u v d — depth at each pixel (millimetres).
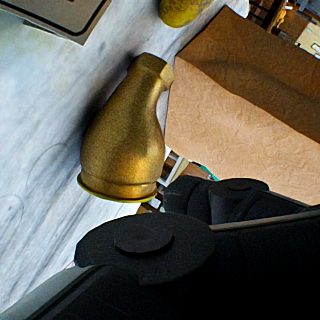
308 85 334
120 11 166
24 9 66
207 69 318
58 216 273
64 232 315
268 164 391
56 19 69
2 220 174
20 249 224
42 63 132
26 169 175
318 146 285
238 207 69
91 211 372
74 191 279
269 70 345
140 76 208
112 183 205
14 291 253
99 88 208
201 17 314
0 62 104
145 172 208
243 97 304
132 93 203
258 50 349
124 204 551
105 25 162
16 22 98
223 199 72
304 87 335
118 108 201
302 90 336
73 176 256
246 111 314
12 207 180
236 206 70
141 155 201
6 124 133
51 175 214
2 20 89
